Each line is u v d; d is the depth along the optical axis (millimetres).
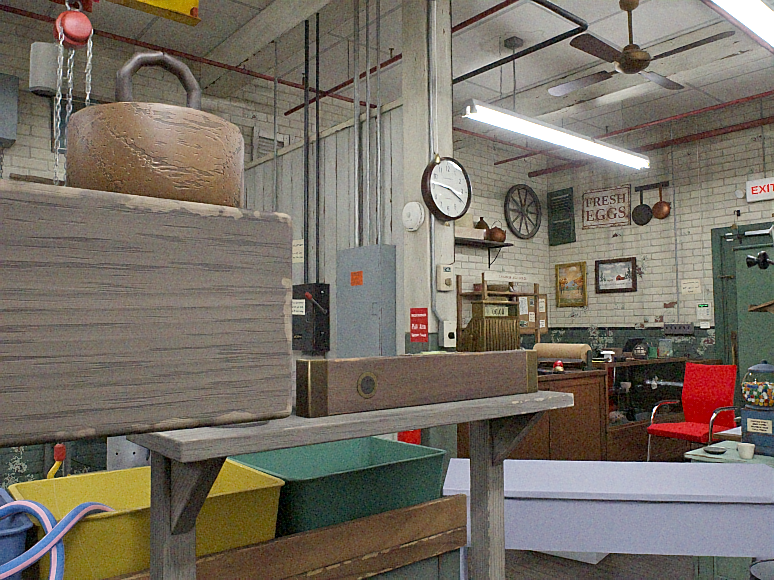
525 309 7482
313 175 3802
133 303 232
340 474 1095
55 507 1045
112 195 230
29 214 211
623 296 7071
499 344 4357
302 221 3878
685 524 1832
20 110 4214
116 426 225
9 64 4184
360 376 824
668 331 6603
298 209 3919
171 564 730
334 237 3610
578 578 3124
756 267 5998
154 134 249
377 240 3308
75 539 836
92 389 221
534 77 5499
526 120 4777
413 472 1216
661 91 5828
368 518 1098
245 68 4580
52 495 1045
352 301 3274
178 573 735
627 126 6863
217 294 253
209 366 249
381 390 847
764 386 2461
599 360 5085
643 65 4099
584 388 4716
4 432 203
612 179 7224
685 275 6538
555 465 2228
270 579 969
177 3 3054
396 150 3217
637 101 6092
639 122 6726
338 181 3600
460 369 944
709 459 2443
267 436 680
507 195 7331
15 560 718
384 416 787
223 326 254
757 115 6045
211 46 4842
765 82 5597
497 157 7335
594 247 7375
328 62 5163
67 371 216
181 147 254
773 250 5889
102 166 249
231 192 274
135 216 234
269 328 267
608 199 7239
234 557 934
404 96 3138
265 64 4514
